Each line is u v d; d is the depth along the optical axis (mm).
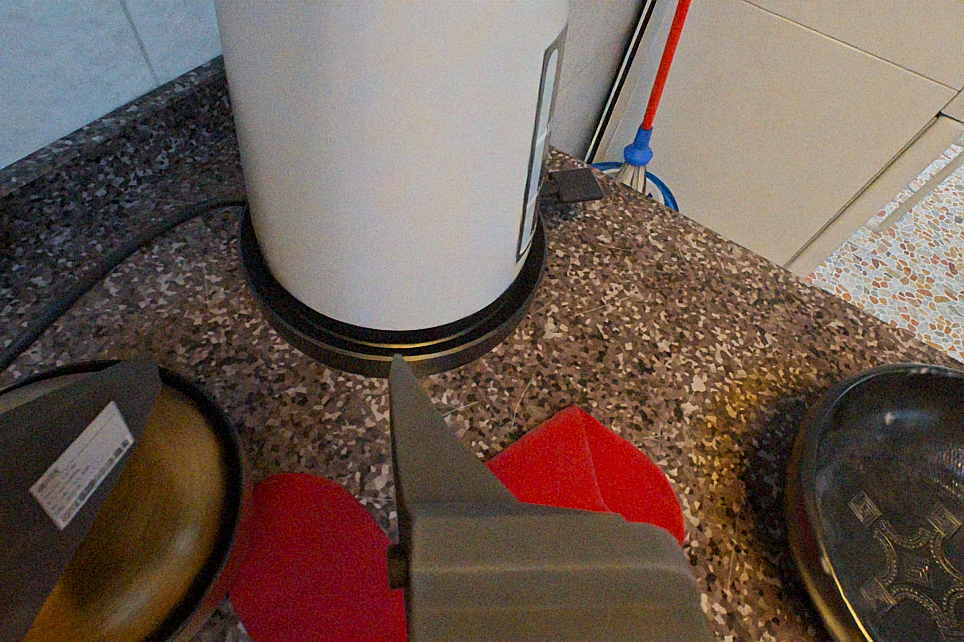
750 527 261
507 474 249
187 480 168
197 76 333
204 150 354
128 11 292
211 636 212
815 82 1050
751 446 285
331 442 259
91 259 299
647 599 52
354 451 258
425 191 194
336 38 148
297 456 254
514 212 232
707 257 357
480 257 237
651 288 336
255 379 272
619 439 276
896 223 1787
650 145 1347
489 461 255
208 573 170
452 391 282
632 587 51
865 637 187
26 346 264
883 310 1566
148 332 279
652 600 52
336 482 248
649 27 1156
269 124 185
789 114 1116
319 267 231
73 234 306
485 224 222
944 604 241
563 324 313
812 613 243
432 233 212
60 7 264
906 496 266
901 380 261
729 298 340
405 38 149
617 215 368
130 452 114
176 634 157
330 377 278
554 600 51
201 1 324
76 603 143
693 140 1273
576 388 291
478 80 167
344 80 157
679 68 1178
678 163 1337
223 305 293
